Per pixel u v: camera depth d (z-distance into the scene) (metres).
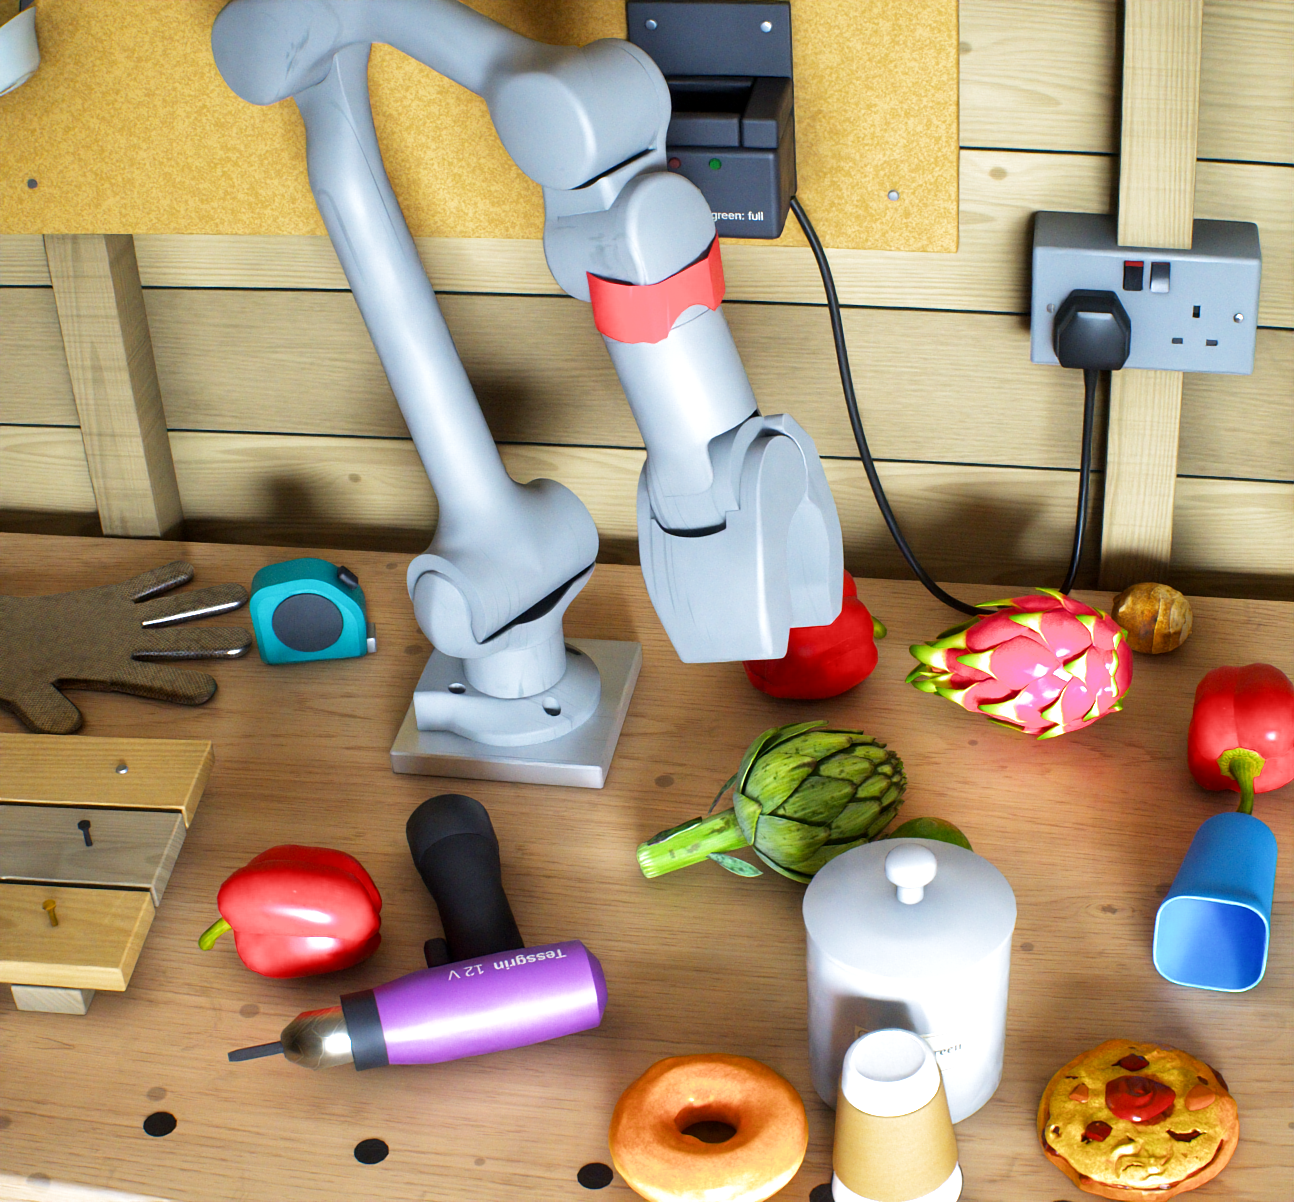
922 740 1.473
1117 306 1.458
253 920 1.278
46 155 1.526
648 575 1.289
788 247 1.550
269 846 1.418
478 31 1.221
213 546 1.703
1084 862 1.368
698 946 1.327
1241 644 1.538
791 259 1.555
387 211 1.354
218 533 1.770
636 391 1.247
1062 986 1.283
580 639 1.551
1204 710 1.385
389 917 1.360
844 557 1.685
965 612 1.574
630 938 1.336
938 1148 1.110
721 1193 1.137
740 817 1.335
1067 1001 1.272
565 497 1.449
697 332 1.230
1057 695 1.416
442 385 1.385
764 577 1.248
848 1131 1.108
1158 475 1.545
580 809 1.434
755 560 1.246
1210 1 1.397
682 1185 1.139
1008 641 1.426
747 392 1.259
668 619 1.289
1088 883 1.352
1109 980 1.284
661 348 1.227
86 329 1.625
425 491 1.715
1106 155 1.473
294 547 1.697
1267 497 1.595
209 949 1.328
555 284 1.597
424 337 1.375
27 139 1.521
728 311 1.586
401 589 1.643
